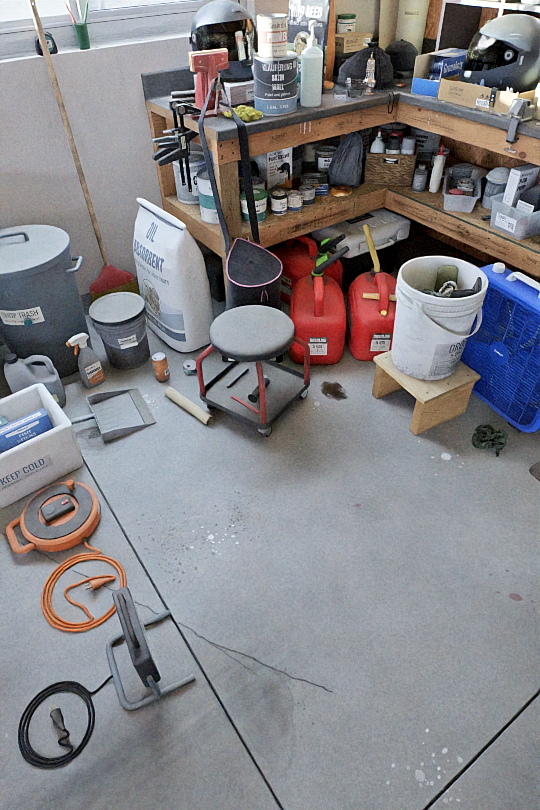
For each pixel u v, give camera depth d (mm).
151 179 2475
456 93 2055
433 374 1911
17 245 1999
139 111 2269
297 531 1701
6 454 1682
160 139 2053
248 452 1960
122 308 2212
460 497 1784
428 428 2013
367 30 2685
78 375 2322
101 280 2474
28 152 2110
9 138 2043
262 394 1817
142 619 1496
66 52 2000
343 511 1754
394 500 1782
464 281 1881
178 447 1987
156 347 2461
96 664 1406
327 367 2319
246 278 2088
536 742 1243
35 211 2254
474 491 1800
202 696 1342
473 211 2324
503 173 2235
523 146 1913
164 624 1484
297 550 1650
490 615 1478
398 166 2500
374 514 1742
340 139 2856
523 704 1306
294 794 1182
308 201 2388
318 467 1898
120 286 2548
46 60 1946
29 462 1753
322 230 2629
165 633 1465
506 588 1537
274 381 2133
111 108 2197
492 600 1511
